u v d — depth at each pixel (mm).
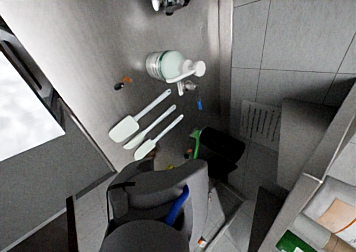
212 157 867
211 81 616
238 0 452
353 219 185
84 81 330
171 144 602
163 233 85
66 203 1243
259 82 530
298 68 421
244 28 478
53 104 538
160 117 500
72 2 273
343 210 191
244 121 675
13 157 958
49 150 1071
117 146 445
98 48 324
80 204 1224
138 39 370
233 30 509
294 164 283
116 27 331
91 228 1040
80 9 283
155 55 368
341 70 357
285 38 409
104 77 353
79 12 284
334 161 466
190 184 133
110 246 78
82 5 283
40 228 1239
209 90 630
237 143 577
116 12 321
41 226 1235
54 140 1068
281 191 717
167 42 424
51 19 264
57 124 381
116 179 133
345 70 352
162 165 615
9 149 340
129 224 90
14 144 342
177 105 542
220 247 807
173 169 148
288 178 264
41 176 1100
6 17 232
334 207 197
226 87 641
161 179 128
